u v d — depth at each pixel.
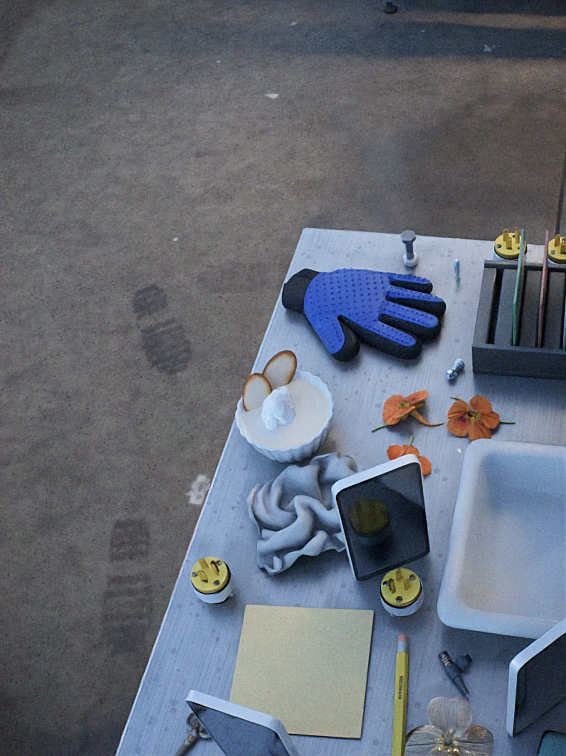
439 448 1.029
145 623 1.943
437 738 0.832
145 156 2.864
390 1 3.088
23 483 2.207
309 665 0.903
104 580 2.019
